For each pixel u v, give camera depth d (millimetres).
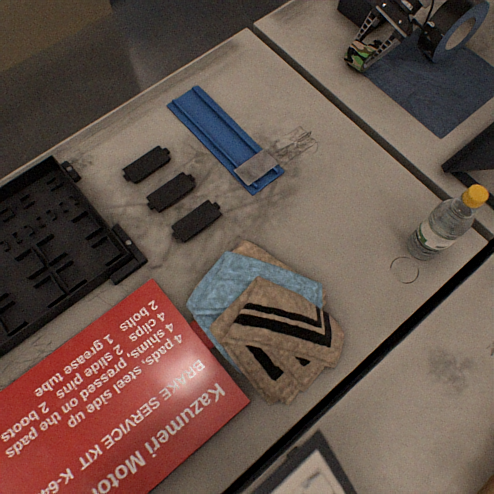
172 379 727
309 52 1013
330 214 859
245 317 692
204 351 744
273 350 695
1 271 807
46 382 724
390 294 799
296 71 1028
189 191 871
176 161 901
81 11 2115
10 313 778
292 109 952
